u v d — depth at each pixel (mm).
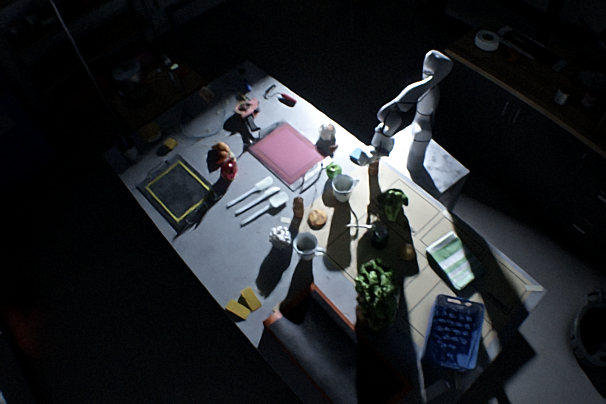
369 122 3418
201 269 1856
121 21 3542
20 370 2453
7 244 3082
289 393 2379
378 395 1482
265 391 2395
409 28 4062
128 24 3497
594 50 2612
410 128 2428
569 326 2404
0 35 2643
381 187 2005
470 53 2482
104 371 2508
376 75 3711
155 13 3955
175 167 2168
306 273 1809
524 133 2459
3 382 2146
